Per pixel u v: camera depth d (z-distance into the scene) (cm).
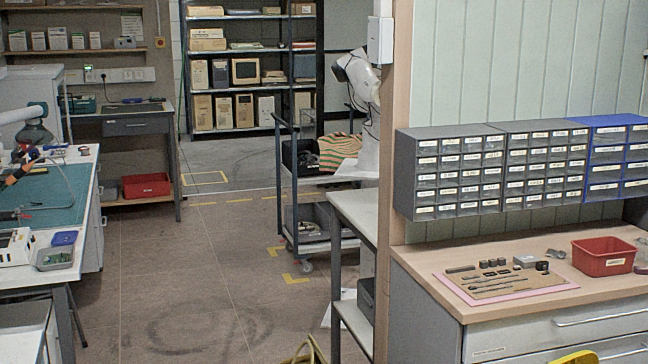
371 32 184.8
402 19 179.6
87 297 356.0
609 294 168.3
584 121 198.0
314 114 620.2
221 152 684.2
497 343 163.0
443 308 166.8
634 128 195.3
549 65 198.2
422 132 182.5
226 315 335.5
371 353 230.5
